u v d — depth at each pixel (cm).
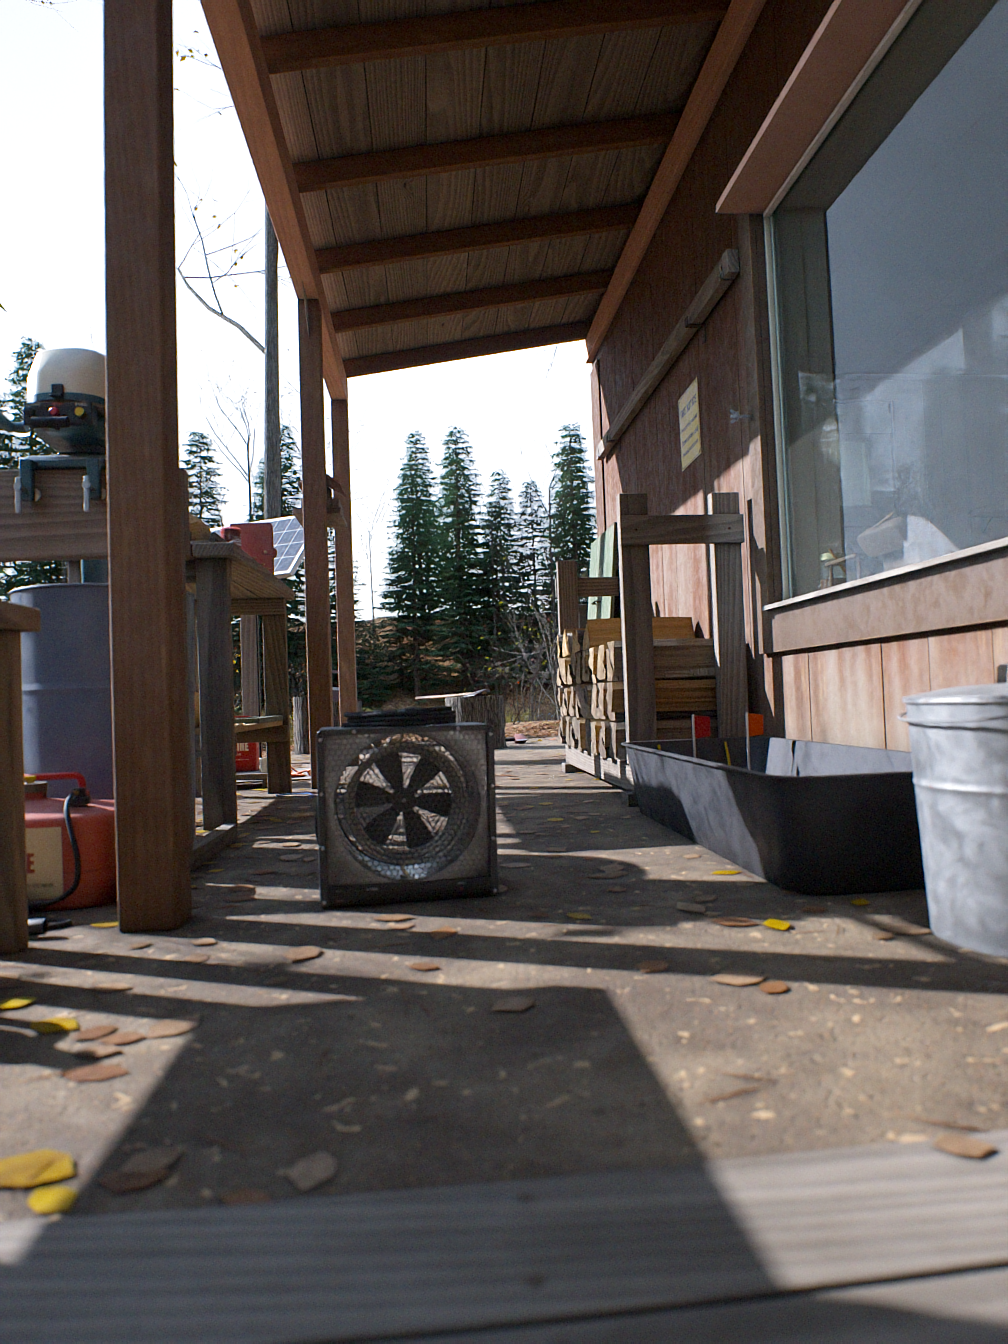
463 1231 53.3
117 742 130.5
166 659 131.6
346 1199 57.2
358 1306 46.8
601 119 307.0
